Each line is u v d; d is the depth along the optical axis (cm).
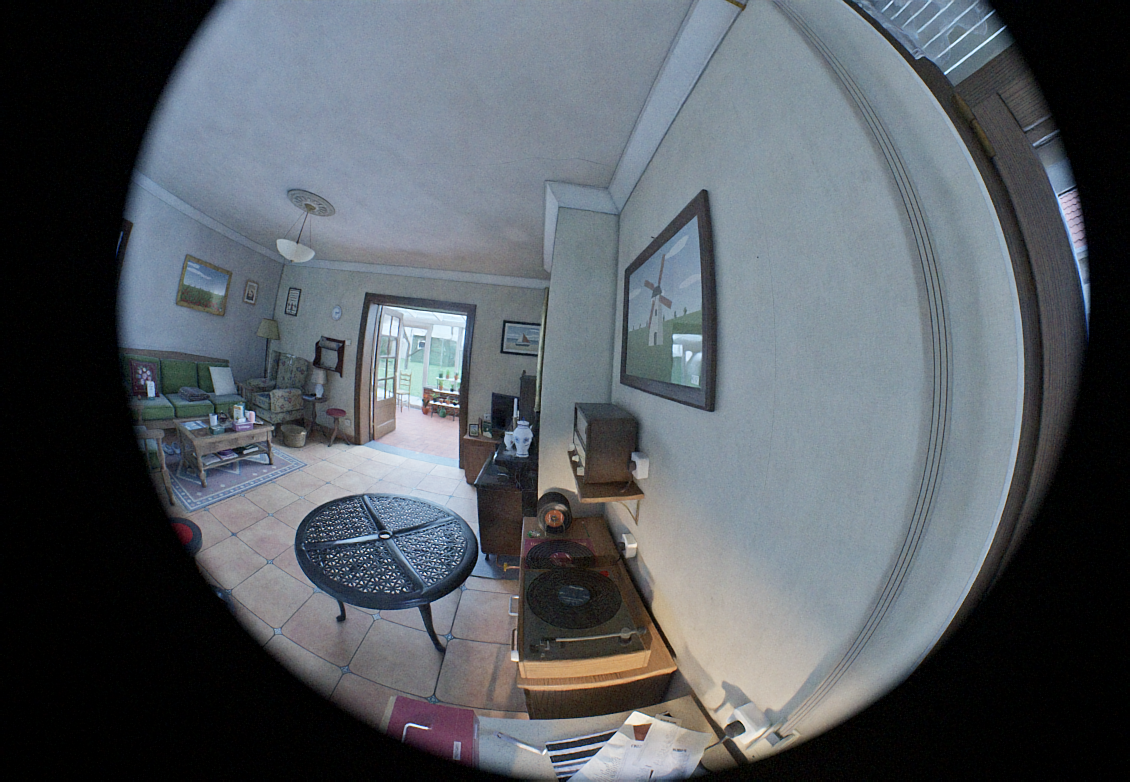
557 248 157.2
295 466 145.0
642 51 71.2
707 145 67.8
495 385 335.6
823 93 28.3
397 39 53.9
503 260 298.2
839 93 25.3
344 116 80.5
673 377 77.2
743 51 46.7
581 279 156.5
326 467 177.4
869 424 21.7
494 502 151.5
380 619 50.5
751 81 46.1
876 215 23.4
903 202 19.2
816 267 34.2
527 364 350.3
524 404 192.2
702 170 70.8
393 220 196.1
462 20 54.5
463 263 312.3
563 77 84.0
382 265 321.0
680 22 57.8
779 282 42.2
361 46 50.3
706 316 61.5
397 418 438.1
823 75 27.1
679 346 76.2
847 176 27.4
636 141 115.2
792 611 18.4
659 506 71.7
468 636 64.3
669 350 82.2
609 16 58.4
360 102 76.3
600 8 55.5
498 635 71.0
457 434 436.7
